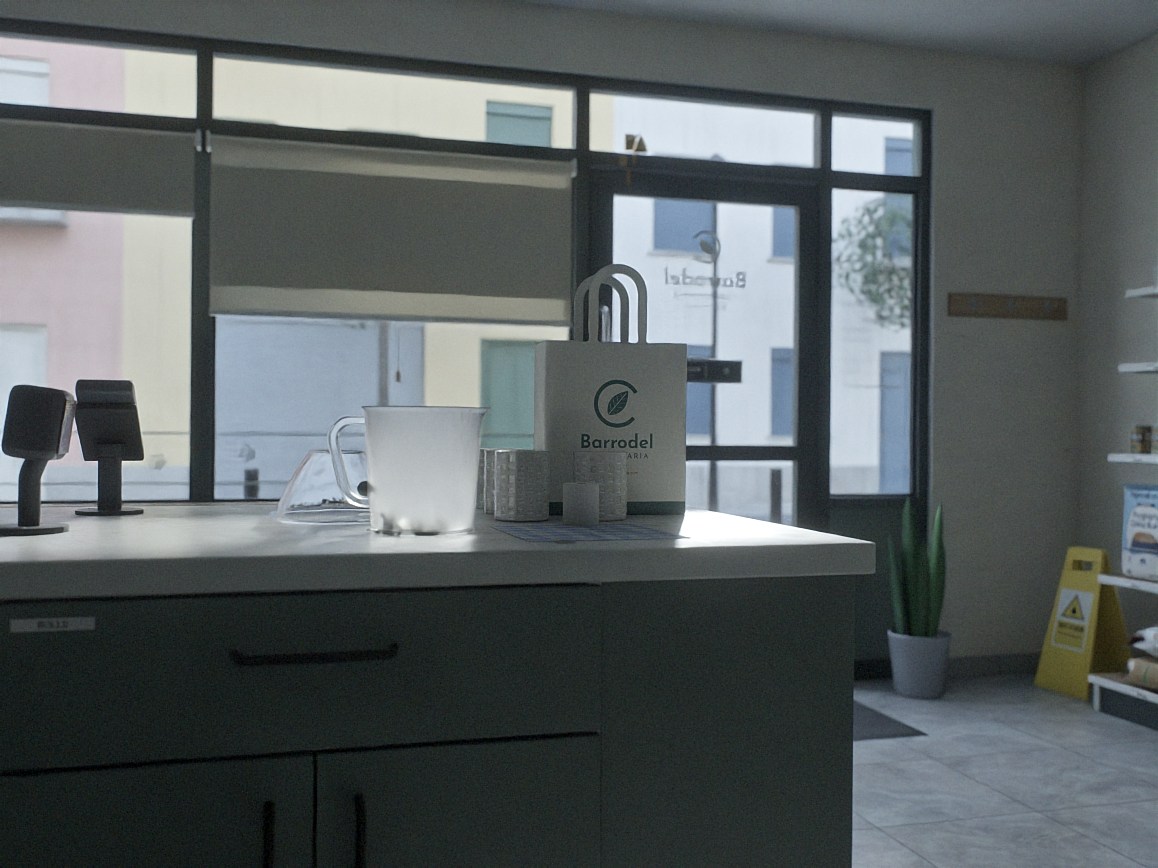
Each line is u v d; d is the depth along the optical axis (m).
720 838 1.262
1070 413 4.833
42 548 1.160
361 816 1.099
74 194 3.694
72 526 1.418
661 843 1.242
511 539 1.297
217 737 1.095
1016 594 4.761
